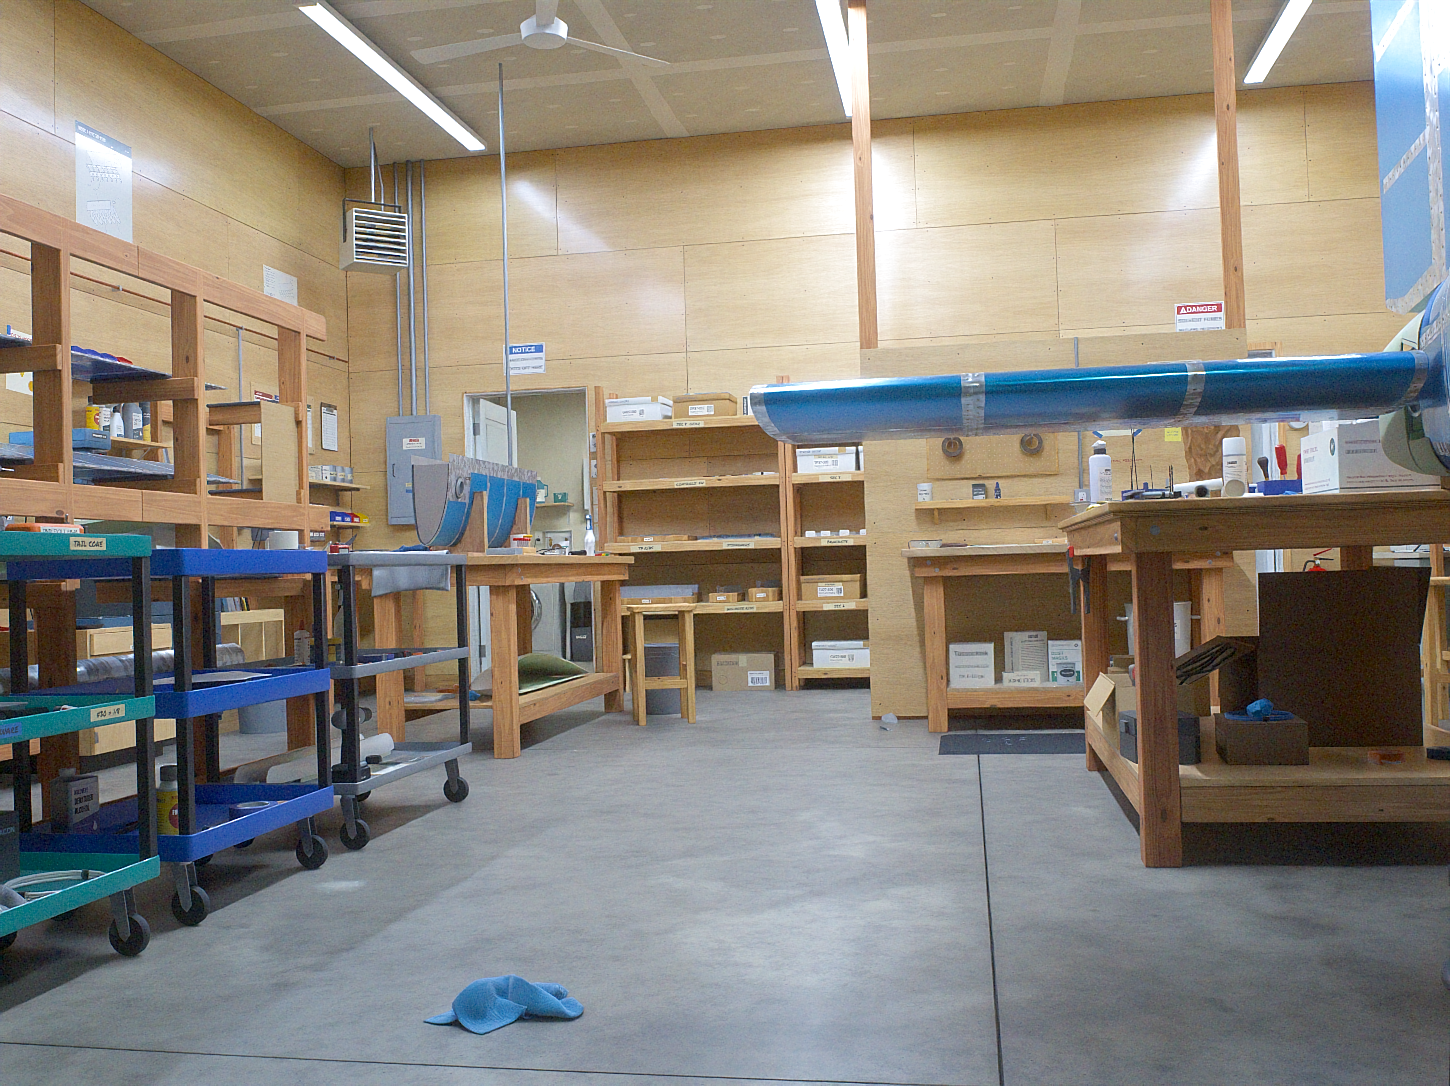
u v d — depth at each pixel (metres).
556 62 7.623
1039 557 5.986
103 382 3.988
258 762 3.976
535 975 2.570
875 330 6.687
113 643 5.630
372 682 9.370
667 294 9.024
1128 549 3.284
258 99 8.037
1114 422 2.417
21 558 2.635
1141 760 3.319
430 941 2.831
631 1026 2.264
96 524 3.760
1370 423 3.256
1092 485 4.276
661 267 9.034
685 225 9.009
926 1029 2.204
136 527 3.989
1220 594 5.880
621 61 7.637
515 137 8.917
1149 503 3.247
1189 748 3.517
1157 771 3.301
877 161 8.782
